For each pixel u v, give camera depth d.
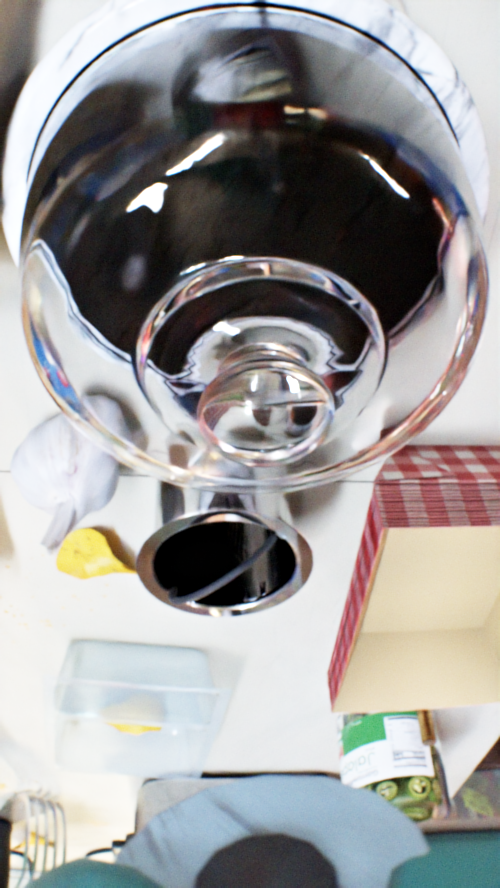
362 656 0.506
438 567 0.467
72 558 0.487
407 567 0.465
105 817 0.818
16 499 0.452
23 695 0.614
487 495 0.382
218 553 0.439
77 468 0.380
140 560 0.382
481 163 0.303
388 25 0.263
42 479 0.379
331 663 0.497
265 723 0.661
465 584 0.481
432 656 0.509
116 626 0.546
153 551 0.378
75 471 0.380
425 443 0.435
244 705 0.635
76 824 0.835
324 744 0.697
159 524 0.388
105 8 0.257
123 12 0.256
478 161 0.302
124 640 0.559
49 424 0.385
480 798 1.598
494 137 0.311
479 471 0.401
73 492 0.383
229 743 0.686
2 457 0.428
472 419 0.424
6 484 0.443
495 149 0.315
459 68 0.290
